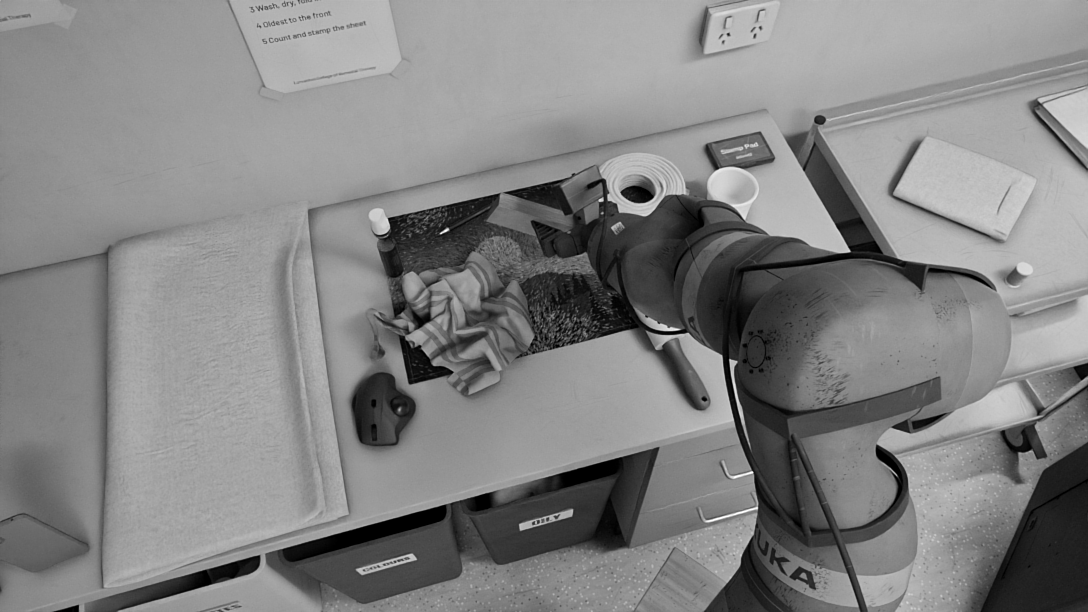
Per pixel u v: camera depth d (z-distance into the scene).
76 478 1.185
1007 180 1.419
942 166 1.436
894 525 0.650
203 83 1.163
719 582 1.220
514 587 1.961
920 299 0.587
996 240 1.385
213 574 1.805
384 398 1.193
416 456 1.191
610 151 1.499
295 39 1.138
